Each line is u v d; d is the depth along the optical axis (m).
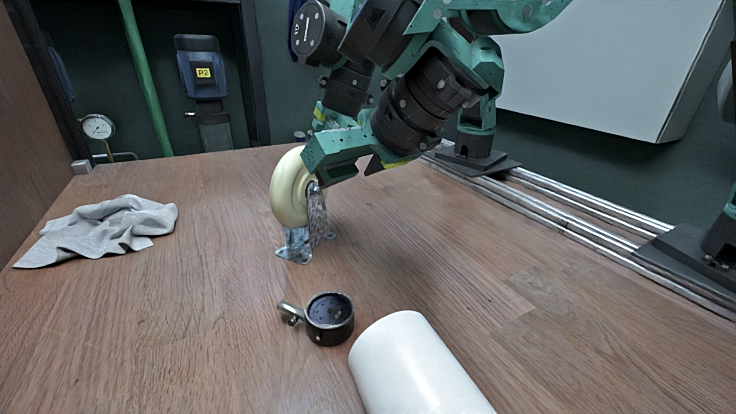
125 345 0.323
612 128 1.195
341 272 0.439
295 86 2.421
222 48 2.096
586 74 1.242
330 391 0.288
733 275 0.382
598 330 0.362
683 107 1.068
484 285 0.425
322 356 0.320
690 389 0.302
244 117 2.344
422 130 0.270
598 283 0.437
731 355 0.338
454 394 0.180
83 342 0.325
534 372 0.312
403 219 0.580
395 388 0.189
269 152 0.904
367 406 0.203
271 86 2.340
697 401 0.291
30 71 0.617
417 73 0.243
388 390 0.191
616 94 1.163
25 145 0.541
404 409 0.179
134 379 0.292
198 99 1.424
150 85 1.180
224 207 0.597
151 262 0.444
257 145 2.223
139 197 0.587
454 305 0.390
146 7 1.837
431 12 0.200
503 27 0.214
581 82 1.264
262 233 0.521
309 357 0.318
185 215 0.565
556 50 1.329
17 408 0.266
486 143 0.745
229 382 0.292
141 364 0.305
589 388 0.299
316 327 0.319
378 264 0.458
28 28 0.603
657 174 1.270
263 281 0.417
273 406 0.274
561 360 0.325
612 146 1.397
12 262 0.434
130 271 0.425
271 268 0.441
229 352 0.320
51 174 0.607
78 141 0.710
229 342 0.331
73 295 0.383
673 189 1.233
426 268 0.453
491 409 0.183
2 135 0.485
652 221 0.548
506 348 0.336
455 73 0.224
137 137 2.086
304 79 2.430
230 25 2.063
